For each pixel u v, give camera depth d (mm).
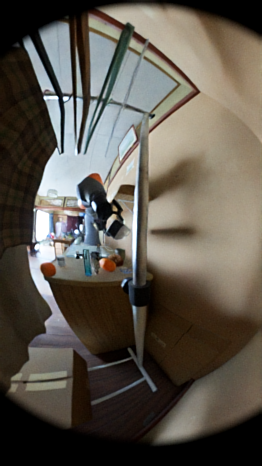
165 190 438
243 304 85
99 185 418
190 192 320
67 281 233
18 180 54
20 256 96
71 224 5227
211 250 240
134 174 758
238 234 166
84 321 218
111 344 234
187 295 277
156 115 500
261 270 79
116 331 285
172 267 372
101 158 1600
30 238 116
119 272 428
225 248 199
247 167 114
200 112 166
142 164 160
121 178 1082
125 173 973
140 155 163
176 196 380
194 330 164
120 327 305
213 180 234
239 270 141
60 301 189
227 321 95
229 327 76
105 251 852
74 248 737
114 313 311
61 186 2406
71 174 1908
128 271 436
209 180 247
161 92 264
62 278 227
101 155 1499
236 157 136
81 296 254
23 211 88
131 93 284
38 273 844
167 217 422
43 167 127
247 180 126
